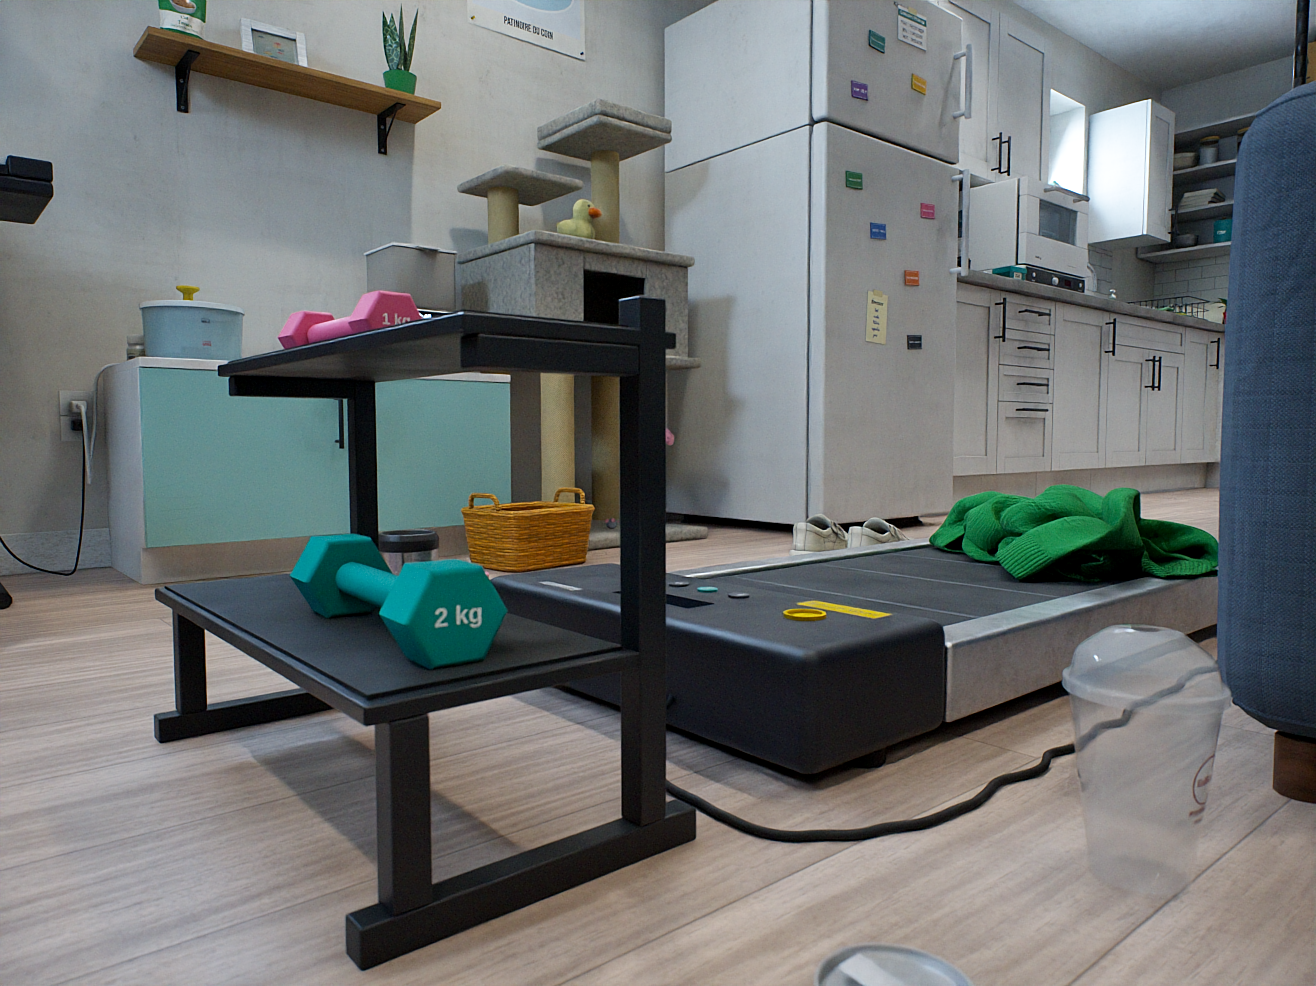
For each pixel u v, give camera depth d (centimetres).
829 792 76.8
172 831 69.5
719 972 51.1
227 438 188.1
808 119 260.3
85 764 83.8
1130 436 436.6
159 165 214.2
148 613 155.1
